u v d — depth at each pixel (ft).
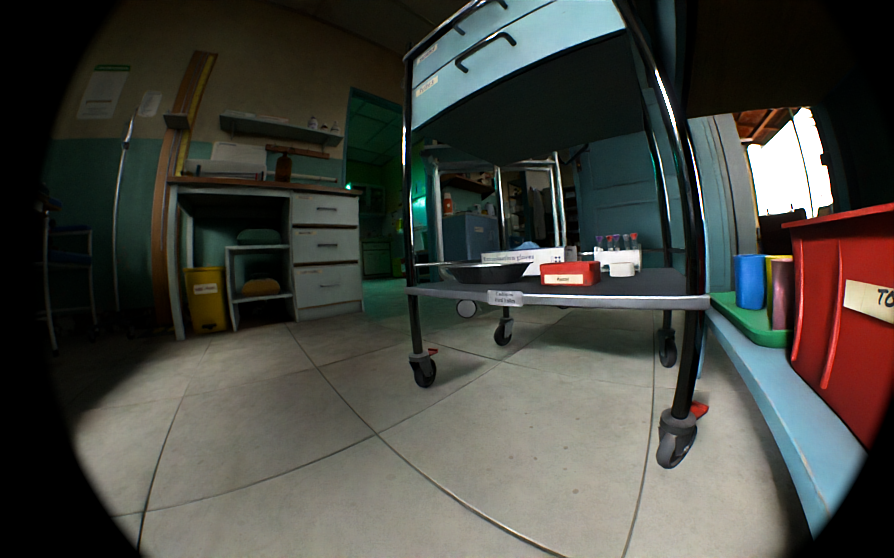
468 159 4.529
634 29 0.616
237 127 3.650
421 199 15.065
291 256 3.730
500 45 1.097
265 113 4.257
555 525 0.548
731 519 0.280
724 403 0.872
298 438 0.995
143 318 2.139
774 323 0.529
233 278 3.480
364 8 4.900
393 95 7.320
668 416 0.666
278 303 4.718
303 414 1.236
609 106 1.326
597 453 0.877
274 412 1.187
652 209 4.212
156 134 2.258
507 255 1.992
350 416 1.295
